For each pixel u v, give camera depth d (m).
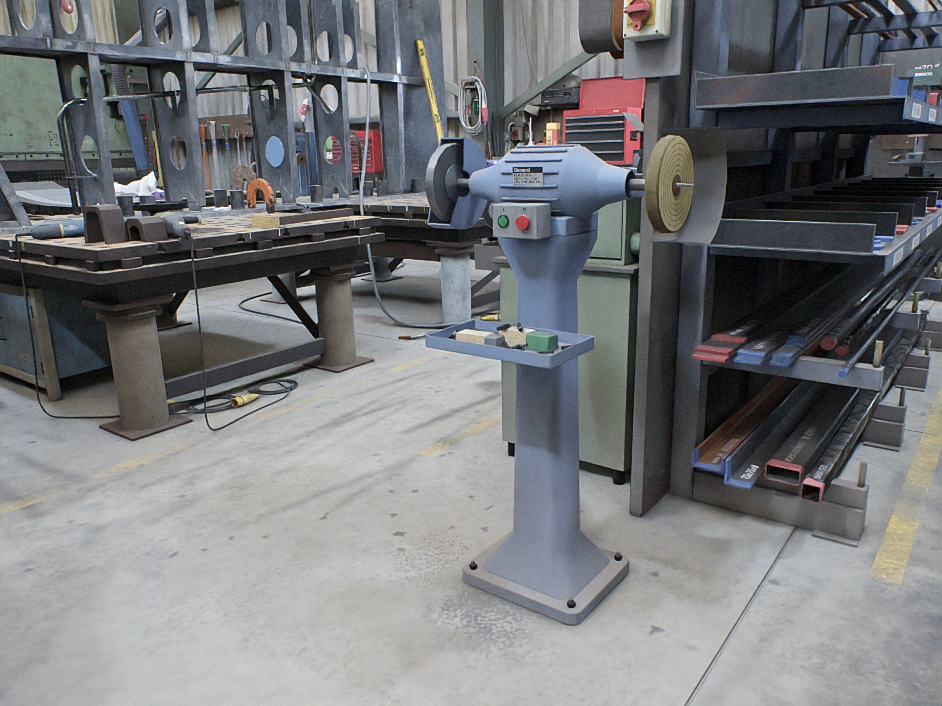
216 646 1.717
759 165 2.752
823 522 2.142
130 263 2.811
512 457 2.749
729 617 1.779
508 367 2.660
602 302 2.369
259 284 6.671
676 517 2.270
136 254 2.830
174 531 2.257
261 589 1.942
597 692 1.543
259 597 1.907
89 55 3.508
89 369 3.662
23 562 2.098
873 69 1.658
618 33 2.012
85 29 3.475
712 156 1.582
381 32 5.322
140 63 4.067
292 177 4.585
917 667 1.590
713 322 2.571
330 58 5.079
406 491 2.491
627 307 2.319
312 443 2.929
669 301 2.208
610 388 2.423
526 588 1.859
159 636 1.758
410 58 5.520
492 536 2.185
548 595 1.826
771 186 2.799
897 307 2.653
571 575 1.843
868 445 2.768
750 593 1.873
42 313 3.426
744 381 2.994
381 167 8.461
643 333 2.127
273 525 2.280
